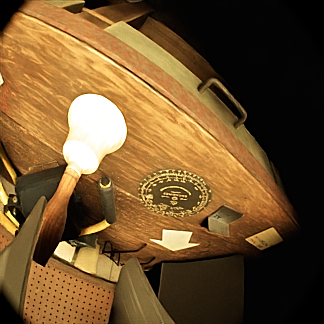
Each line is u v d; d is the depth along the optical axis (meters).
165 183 0.268
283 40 0.697
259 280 1.286
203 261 0.505
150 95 0.178
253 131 0.969
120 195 0.317
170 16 0.782
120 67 0.160
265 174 0.270
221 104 0.369
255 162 0.257
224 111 0.356
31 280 0.441
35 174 0.227
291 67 0.794
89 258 0.513
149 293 0.071
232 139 0.229
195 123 0.195
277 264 0.630
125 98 0.183
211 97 0.345
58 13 0.134
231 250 0.462
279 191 0.300
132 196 0.314
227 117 0.348
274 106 1.026
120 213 0.367
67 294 0.506
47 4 0.131
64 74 0.166
